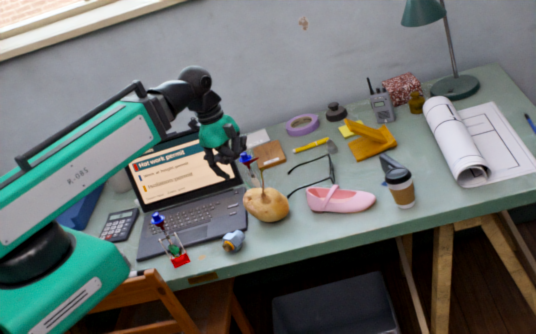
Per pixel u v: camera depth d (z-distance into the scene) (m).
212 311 2.064
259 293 2.755
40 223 1.146
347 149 2.030
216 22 2.184
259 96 2.330
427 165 1.815
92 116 1.234
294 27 2.191
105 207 2.223
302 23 2.184
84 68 2.276
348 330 2.406
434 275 1.869
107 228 2.063
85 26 2.159
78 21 2.237
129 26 2.193
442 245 1.763
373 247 2.673
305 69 2.273
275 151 2.141
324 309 2.404
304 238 1.712
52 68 2.277
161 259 1.844
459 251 2.580
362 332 2.375
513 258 1.786
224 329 1.978
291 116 2.372
